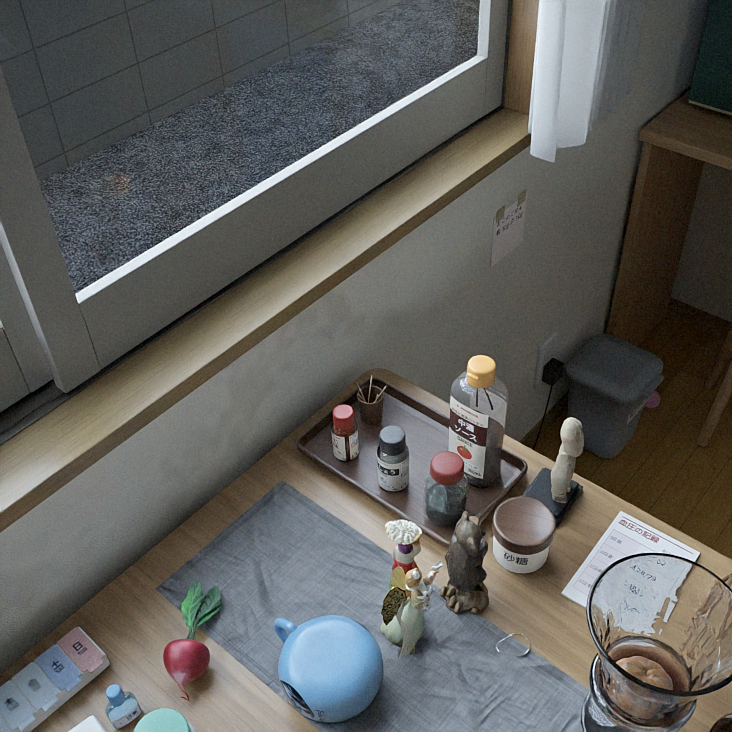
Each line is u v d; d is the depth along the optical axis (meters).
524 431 2.031
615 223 1.901
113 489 1.011
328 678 0.877
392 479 1.101
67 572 1.011
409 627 0.942
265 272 1.149
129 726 0.914
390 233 1.206
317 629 0.918
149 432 1.016
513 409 1.912
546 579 1.025
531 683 0.931
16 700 0.911
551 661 0.949
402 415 1.222
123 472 1.012
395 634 0.958
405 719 0.908
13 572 0.943
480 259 1.477
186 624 0.970
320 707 0.869
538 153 1.252
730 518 1.922
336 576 1.039
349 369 1.303
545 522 1.010
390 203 1.257
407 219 1.226
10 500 0.886
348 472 1.151
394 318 1.340
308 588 1.028
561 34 1.125
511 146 1.364
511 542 0.992
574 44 1.172
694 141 1.706
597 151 1.658
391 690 0.932
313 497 1.128
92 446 0.937
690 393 2.207
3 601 0.950
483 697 0.922
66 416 0.971
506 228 1.497
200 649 0.930
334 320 1.214
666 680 0.822
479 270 1.492
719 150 1.678
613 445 2.013
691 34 1.771
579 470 2.040
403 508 1.104
